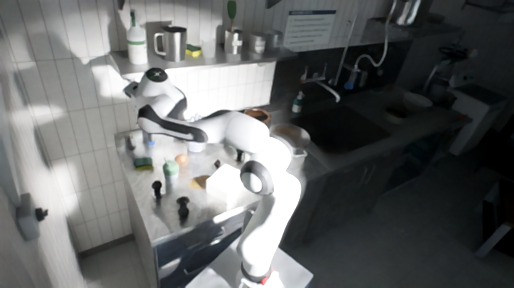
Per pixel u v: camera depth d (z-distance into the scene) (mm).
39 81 1332
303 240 2201
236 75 1897
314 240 2401
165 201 1430
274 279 1220
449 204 2949
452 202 2978
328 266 2226
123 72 1259
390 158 2216
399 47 2701
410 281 2210
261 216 984
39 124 1429
